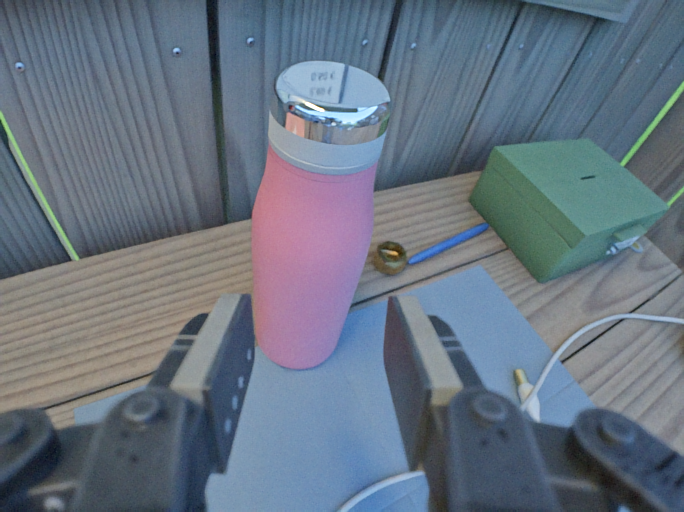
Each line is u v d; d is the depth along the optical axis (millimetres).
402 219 434
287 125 141
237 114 330
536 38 427
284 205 169
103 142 288
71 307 290
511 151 419
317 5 287
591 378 335
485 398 54
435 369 64
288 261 186
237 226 382
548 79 501
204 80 292
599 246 393
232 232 375
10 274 330
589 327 370
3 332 263
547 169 408
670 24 530
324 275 193
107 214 340
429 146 495
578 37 459
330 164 149
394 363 85
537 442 53
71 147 276
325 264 187
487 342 342
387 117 147
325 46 319
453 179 508
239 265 350
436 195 477
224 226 379
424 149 495
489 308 369
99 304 297
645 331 387
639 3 456
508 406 54
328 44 319
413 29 344
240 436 253
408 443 69
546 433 55
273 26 284
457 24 362
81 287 303
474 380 67
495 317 363
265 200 178
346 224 176
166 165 334
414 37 352
